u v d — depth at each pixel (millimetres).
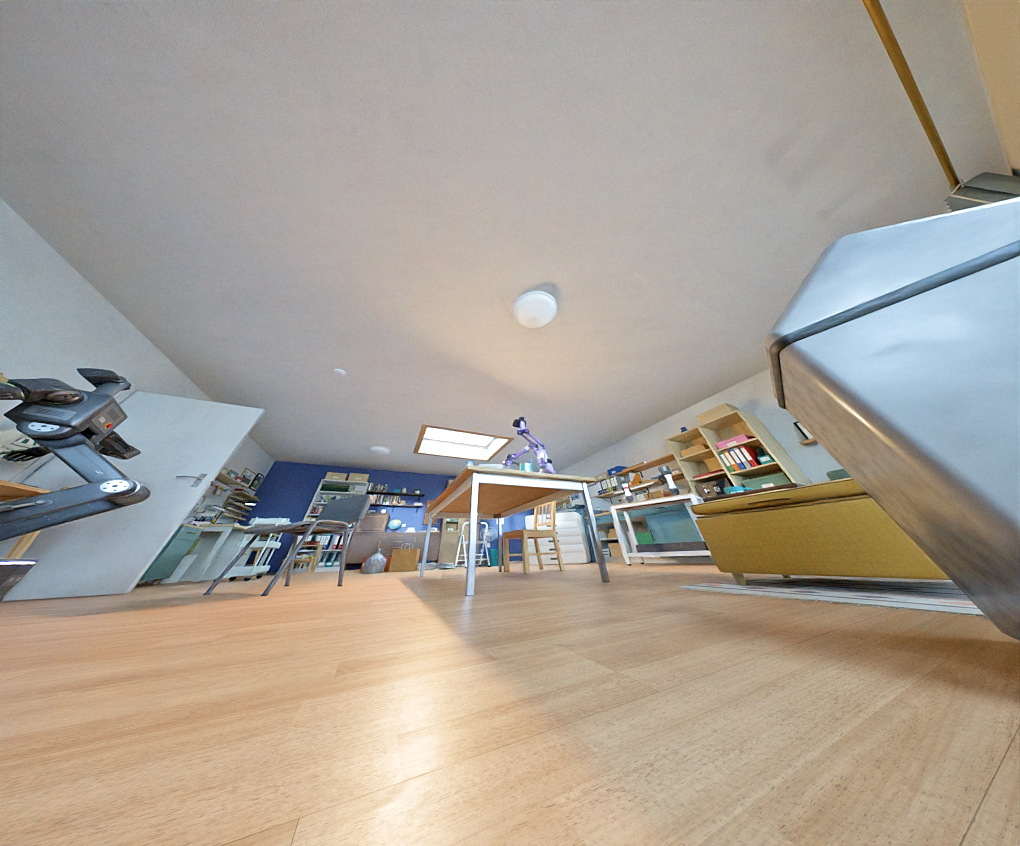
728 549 1057
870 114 1228
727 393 3304
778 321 490
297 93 1116
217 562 3150
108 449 1496
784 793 165
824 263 473
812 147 1324
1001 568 292
